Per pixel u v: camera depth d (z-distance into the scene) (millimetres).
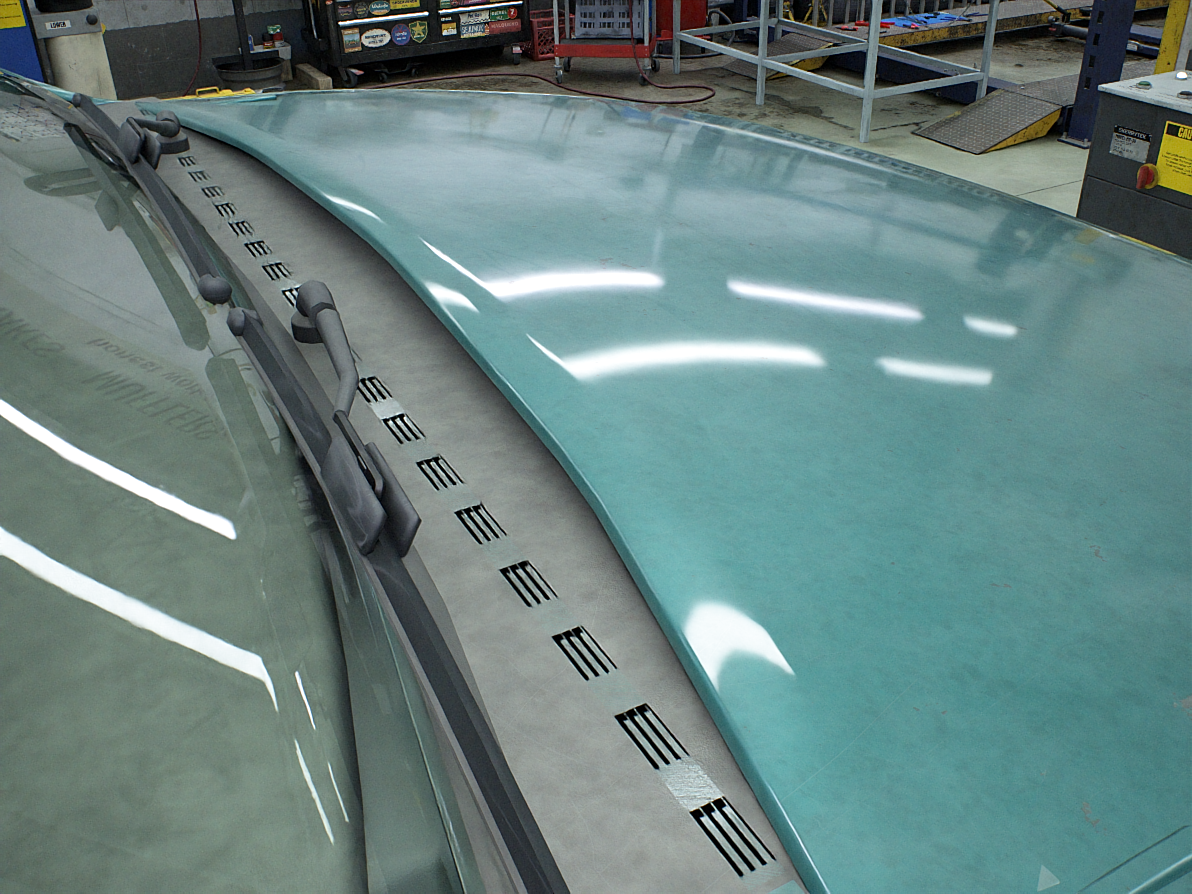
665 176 1071
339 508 447
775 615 489
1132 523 580
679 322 740
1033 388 708
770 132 1457
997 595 515
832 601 501
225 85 7221
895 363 716
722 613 486
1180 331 851
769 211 992
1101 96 3164
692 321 743
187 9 7312
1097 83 5861
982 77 6347
